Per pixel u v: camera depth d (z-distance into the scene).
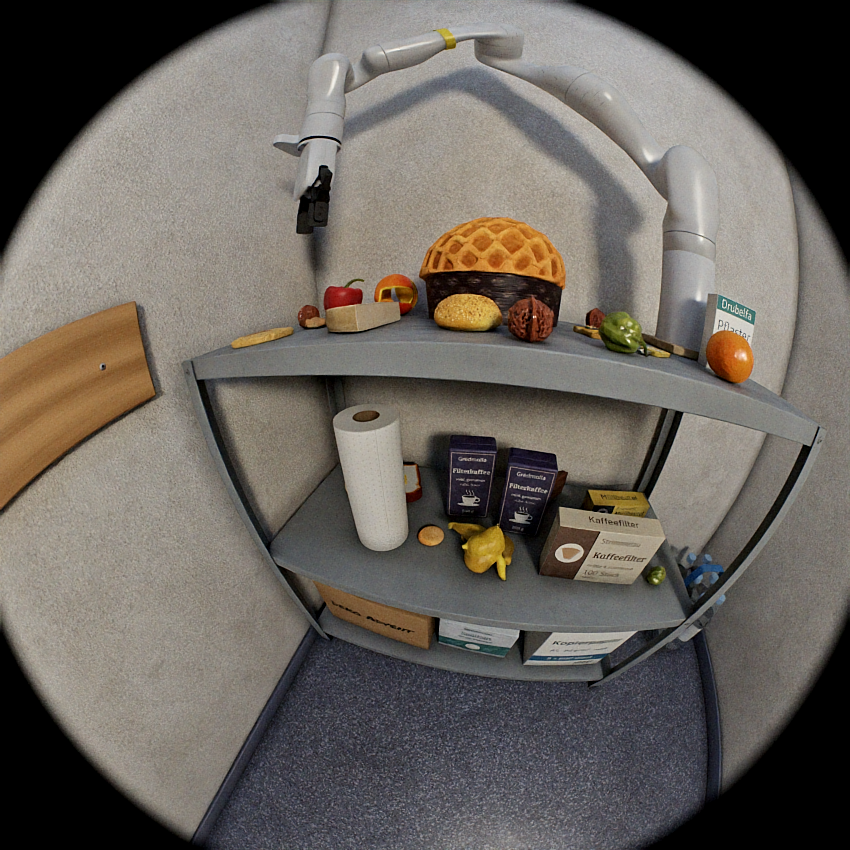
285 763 0.326
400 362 0.213
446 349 0.198
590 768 0.274
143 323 0.225
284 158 0.340
